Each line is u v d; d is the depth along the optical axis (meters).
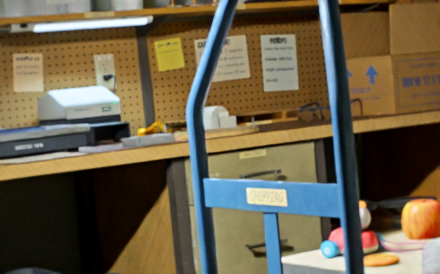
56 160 2.890
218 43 1.590
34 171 2.858
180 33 3.864
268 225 1.490
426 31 3.622
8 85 3.534
